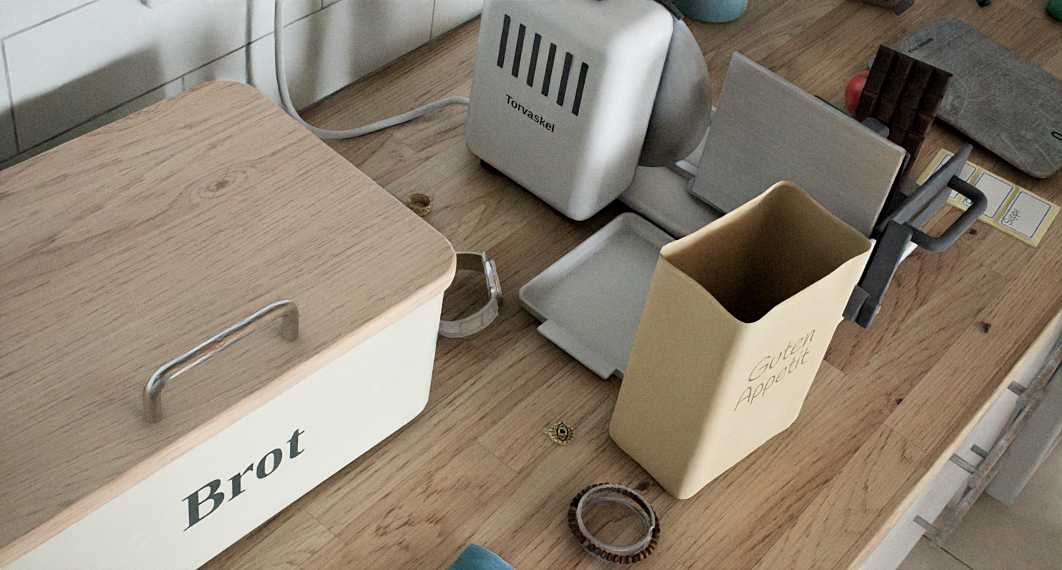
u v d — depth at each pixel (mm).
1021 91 1416
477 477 982
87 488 746
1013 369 1149
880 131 1186
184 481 813
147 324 834
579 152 1119
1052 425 2051
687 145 1164
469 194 1195
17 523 724
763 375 946
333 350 848
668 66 1134
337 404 900
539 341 1085
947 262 1233
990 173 1334
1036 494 2274
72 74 996
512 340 1082
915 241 1123
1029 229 1280
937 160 1335
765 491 1015
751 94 1088
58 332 819
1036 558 2179
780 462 1037
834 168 1071
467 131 1200
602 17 1061
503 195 1202
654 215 1186
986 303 1202
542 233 1175
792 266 1002
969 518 2215
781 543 984
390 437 995
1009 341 1172
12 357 801
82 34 982
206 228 900
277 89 1196
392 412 967
